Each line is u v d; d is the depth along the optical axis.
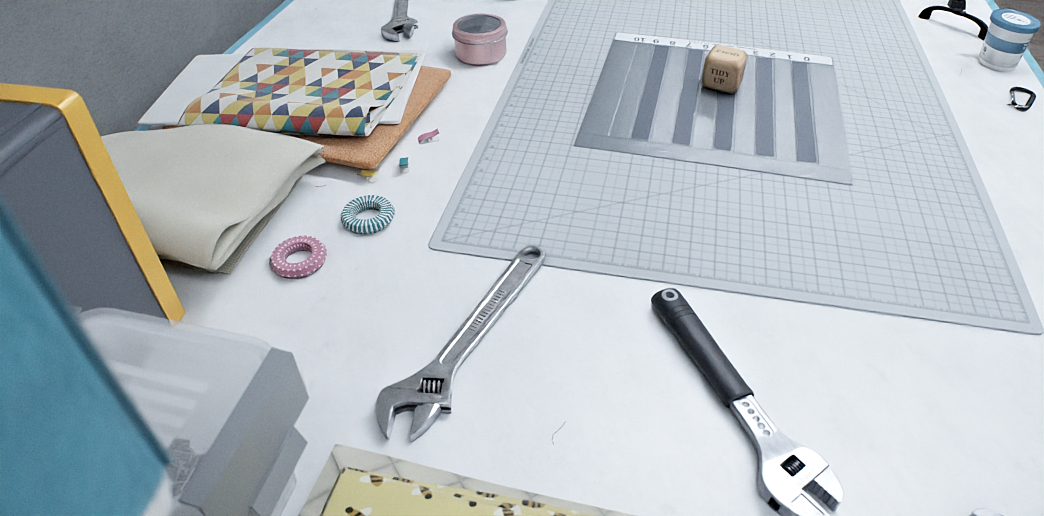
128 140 0.797
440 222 0.759
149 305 0.618
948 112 0.901
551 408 0.583
